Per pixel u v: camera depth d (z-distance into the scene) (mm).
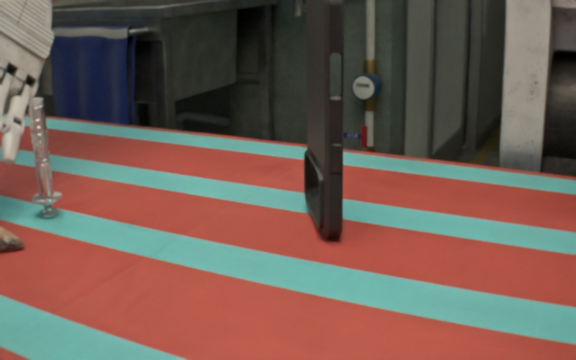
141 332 337
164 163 633
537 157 646
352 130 2150
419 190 547
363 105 2043
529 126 638
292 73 2193
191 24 1802
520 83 629
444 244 441
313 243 447
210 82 1936
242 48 2253
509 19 615
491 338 325
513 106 639
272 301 370
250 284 390
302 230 469
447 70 3014
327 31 404
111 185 571
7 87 497
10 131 488
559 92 628
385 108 2076
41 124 475
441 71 2914
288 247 441
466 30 3256
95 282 392
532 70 619
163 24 1636
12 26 498
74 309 359
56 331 335
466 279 390
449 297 369
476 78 3340
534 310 350
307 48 477
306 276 399
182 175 596
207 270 409
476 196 531
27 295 373
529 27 607
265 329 340
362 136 2040
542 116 629
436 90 2870
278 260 422
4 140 483
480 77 3365
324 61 412
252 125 2320
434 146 2951
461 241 445
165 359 313
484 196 530
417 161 628
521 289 374
